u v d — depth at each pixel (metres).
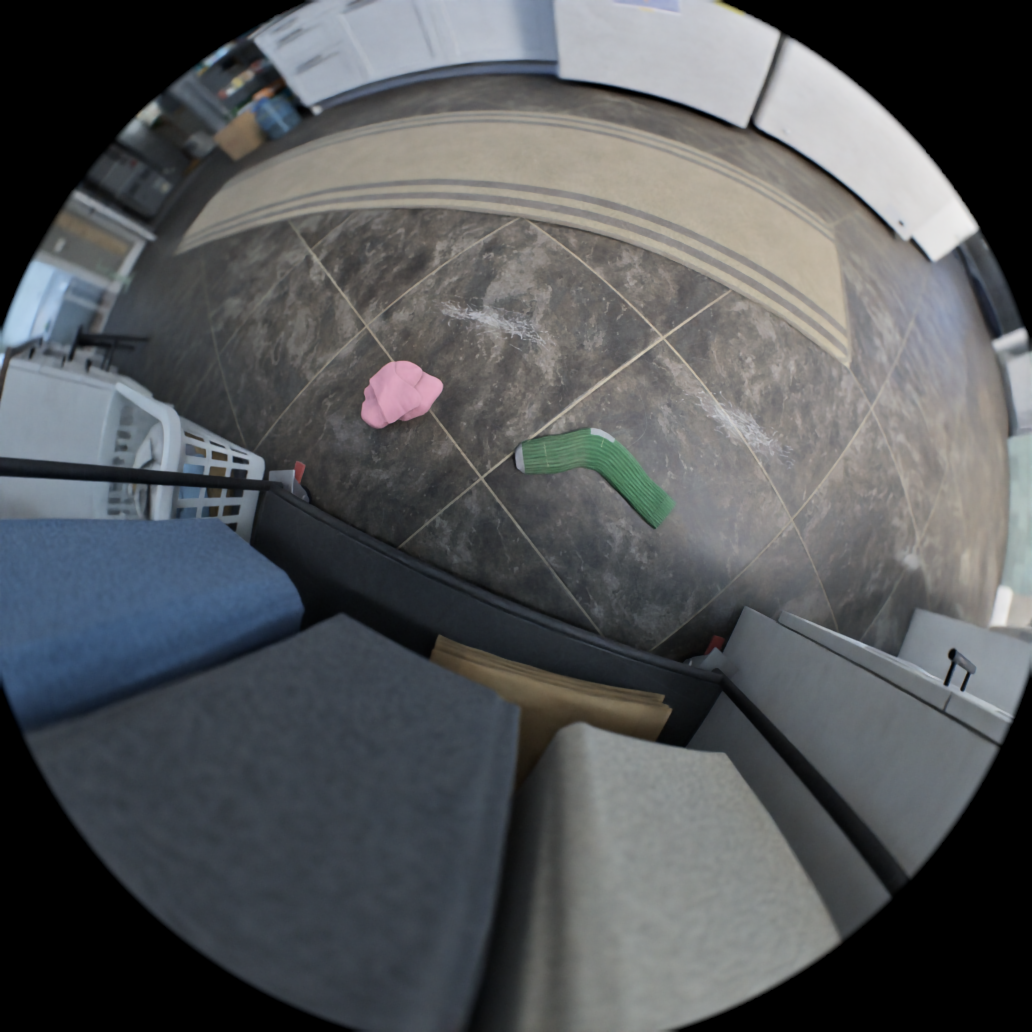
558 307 0.515
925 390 0.376
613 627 0.504
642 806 0.160
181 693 0.097
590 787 0.172
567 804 0.162
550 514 0.517
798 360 0.455
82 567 0.090
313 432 0.574
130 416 0.463
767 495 0.470
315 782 0.105
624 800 0.165
